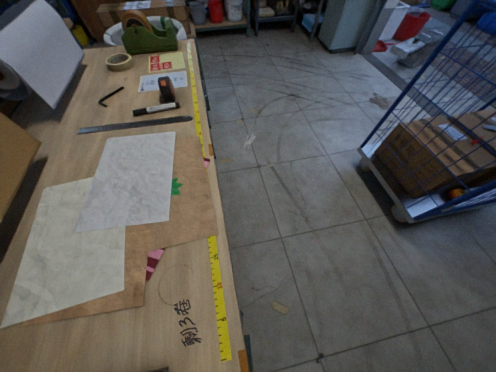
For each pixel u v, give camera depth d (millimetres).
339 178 1390
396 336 902
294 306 970
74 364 267
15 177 371
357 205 1273
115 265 332
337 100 1892
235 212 1252
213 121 1740
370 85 2028
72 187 423
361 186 1351
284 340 897
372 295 992
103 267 331
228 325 289
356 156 1500
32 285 319
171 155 467
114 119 549
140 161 458
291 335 907
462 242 1134
